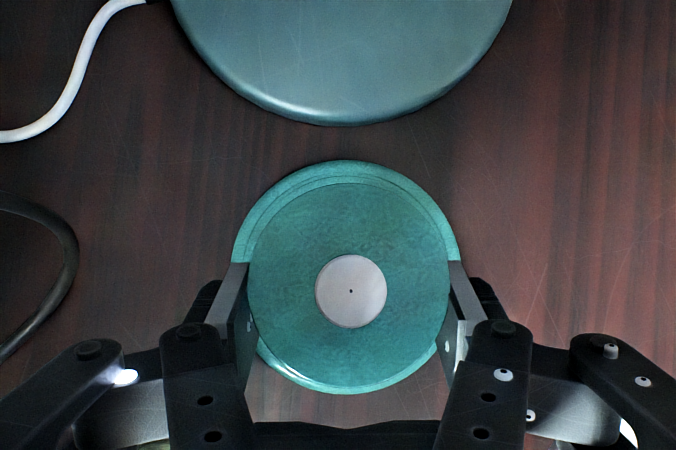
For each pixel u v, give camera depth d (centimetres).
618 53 26.6
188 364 11.0
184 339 11.7
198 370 10.0
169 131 26.2
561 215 26.2
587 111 26.4
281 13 24.2
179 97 26.3
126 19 26.5
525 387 9.4
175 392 9.3
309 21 24.2
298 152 26.2
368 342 13.9
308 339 13.8
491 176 26.2
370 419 25.6
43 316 24.9
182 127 26.2
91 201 26.0
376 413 25.6
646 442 9.5
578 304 25.9
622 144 26.4
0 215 25.9
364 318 10.6
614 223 26.2
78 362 11.1
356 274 10.5
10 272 25.8
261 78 24.6
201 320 13.6
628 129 26.4
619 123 26.4
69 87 25.8
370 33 24.2
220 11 24.5
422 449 8.9
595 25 26.7
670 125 26.4
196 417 8.7
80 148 26.1
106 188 26.0
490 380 9.6
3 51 26.4
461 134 26.3
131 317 25.7
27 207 19.3
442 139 26.3
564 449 11.9
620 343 11.5
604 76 26.5
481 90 26.5
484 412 8.8
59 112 25.8
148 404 11.5
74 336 25.7
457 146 26.3
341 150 26.2
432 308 13.9
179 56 26.4
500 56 26.6
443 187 26.2
